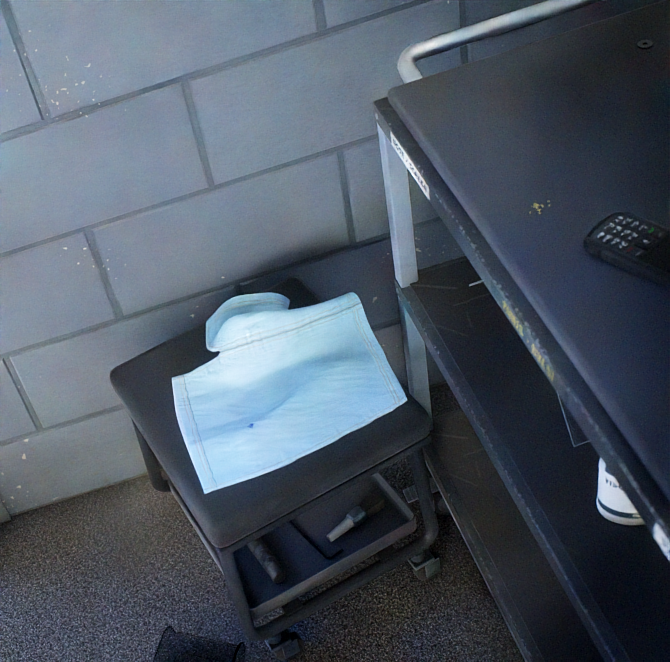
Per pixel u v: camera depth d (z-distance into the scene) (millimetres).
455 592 1708
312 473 1447
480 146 1176
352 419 1489
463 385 1354
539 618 1449
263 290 1785
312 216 1700
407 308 1495
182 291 1756
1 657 1836
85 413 1902
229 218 1675
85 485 2027
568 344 957
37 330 1758
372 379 1529
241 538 1449
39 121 1511
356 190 1682
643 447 863
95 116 1519
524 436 1272
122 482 2039
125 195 1615
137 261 1700
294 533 1734
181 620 1798
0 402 1851
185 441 1539
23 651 1833
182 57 1481
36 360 1802
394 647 1669
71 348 1797
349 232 1738
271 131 1584
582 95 1193
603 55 1235
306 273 1776
